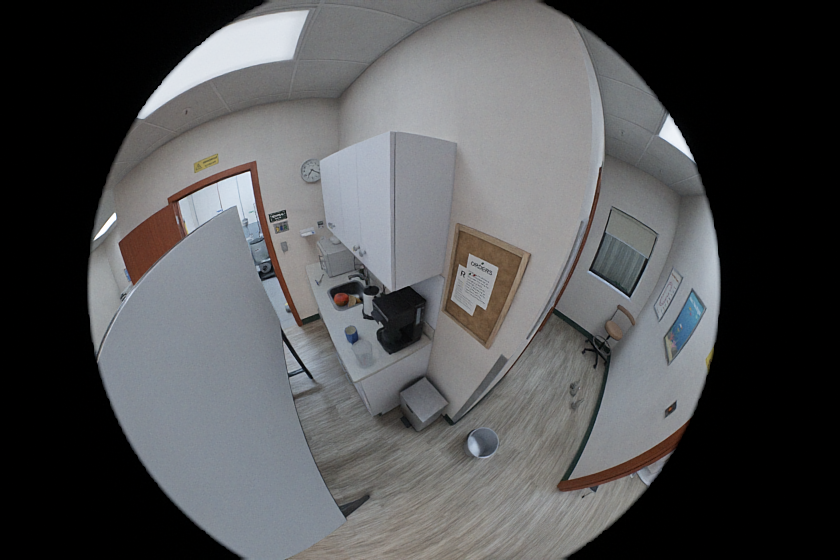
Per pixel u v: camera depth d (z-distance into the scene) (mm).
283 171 1412
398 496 875
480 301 771
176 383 134
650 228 882
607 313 1763
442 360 1225
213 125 658
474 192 629
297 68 532
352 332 1228
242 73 302
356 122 1138
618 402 795
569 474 651
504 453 1117
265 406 475
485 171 552
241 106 705
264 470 235
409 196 612
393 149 487
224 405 259
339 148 1590
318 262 2121
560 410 1332
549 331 2345
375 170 591
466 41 259
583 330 2191
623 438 385
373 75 738
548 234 452
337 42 372
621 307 1457
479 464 1074
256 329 728
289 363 1905
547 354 2006
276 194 1492
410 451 1234
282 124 1123
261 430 358
